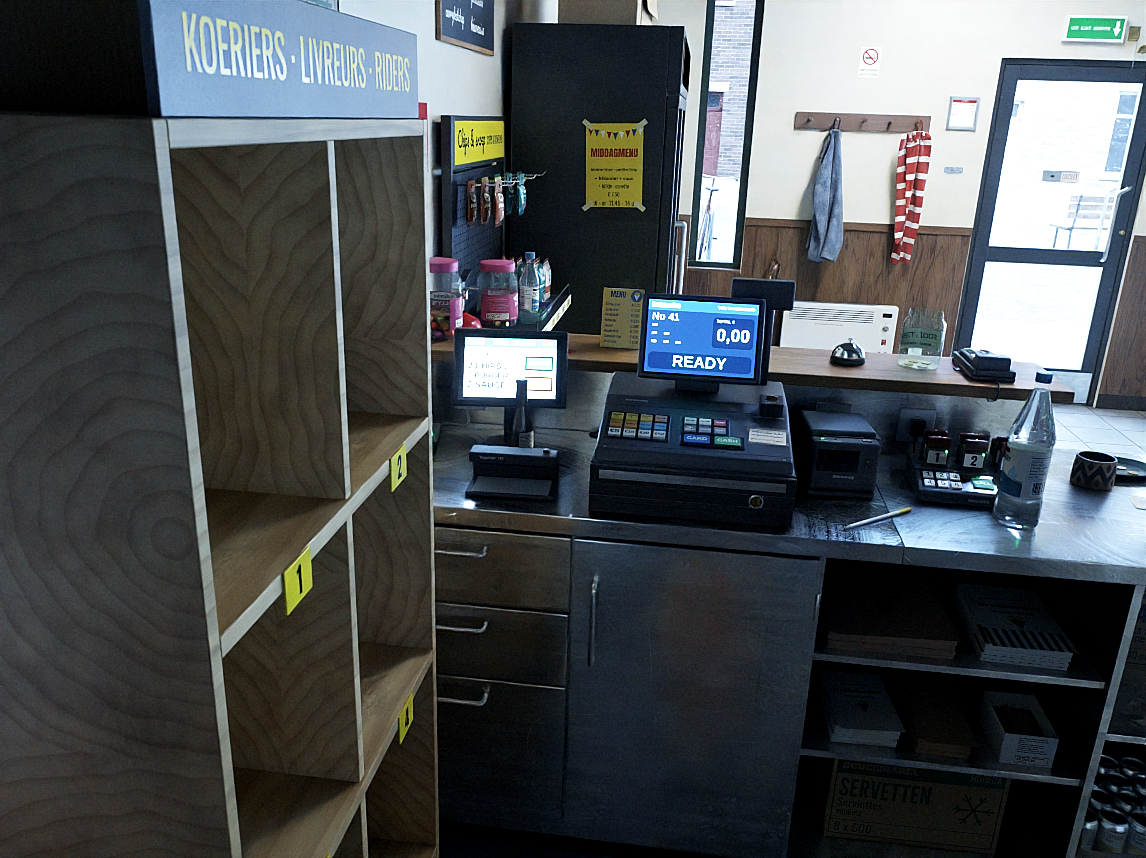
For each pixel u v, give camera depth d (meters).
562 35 3.324
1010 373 2.183
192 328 0.991
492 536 1.928
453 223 2.706
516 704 2.052
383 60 1.045
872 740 2.048
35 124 0.622
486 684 2.046
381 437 1.232
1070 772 1.988
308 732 1.142
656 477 1.860
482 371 2.195
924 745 2.025
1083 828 2.085
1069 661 1.917
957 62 5.538
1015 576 2.323
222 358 0.998
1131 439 5.467
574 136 3.429
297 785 1.147
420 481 1.357
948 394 2.172
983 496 1.993
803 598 1.876
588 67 3.346
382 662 1.408
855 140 5.752
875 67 5.606
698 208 6.078
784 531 1.858
